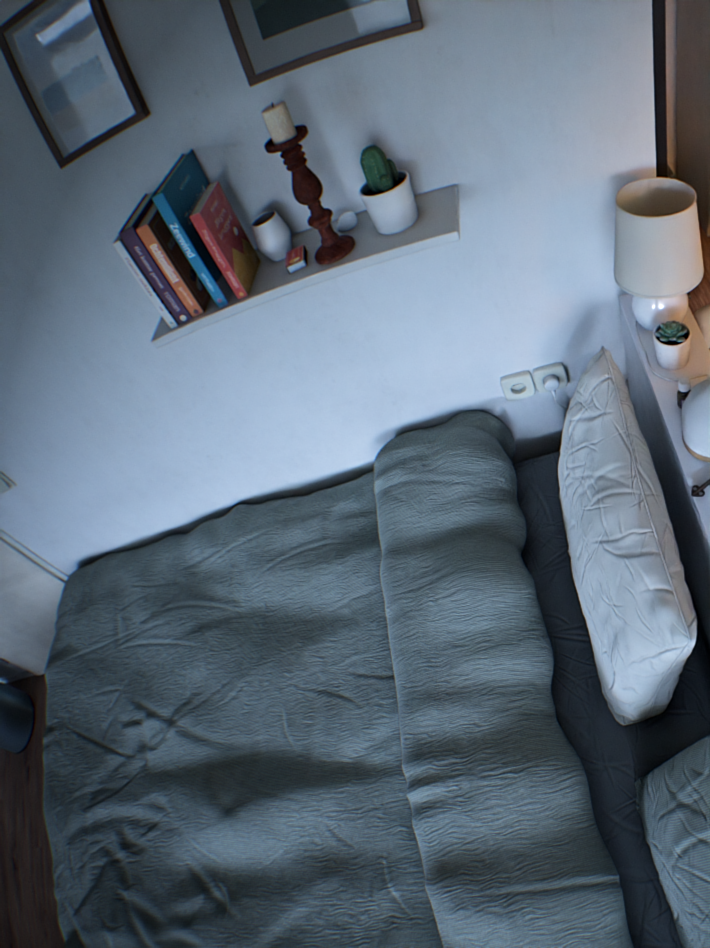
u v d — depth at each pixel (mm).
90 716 983
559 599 1342
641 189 1031
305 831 945
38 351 735
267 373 1099
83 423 927
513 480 1383
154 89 542
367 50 680
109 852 818
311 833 947
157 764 967
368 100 750
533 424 1578
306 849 931
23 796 1245
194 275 743
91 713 987
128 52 468
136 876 805
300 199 723
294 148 663
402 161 867
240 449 1230
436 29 700
